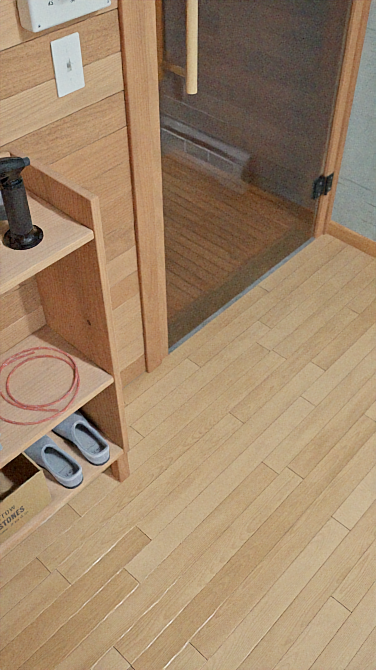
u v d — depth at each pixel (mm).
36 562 1686
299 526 1759
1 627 1570
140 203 1655
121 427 1665
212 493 1830
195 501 1812
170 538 1735
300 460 1905
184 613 1596
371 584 1645
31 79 1239
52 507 1622
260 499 1816
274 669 1504
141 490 1836
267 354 2197
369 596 1624
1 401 1467
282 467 1888
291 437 1961
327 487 1842
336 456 1914
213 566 1681
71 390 1483
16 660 1517
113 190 1578
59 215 1240
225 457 1912
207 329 2278
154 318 1986
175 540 1731
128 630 1568
